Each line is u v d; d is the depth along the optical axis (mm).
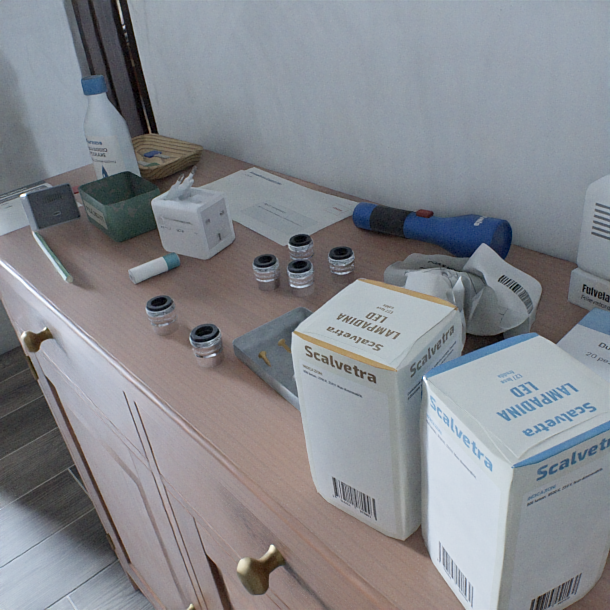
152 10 884
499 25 506
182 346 497
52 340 733
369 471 306
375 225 611
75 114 1954
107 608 1236
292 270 526
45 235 718
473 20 522
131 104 2027
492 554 243
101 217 677
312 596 422
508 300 441
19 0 1730
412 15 564
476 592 269
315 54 676
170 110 976
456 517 263
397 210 598
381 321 293
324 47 662
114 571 1309
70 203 726
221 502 490
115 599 1252
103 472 892
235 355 473
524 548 237
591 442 220
